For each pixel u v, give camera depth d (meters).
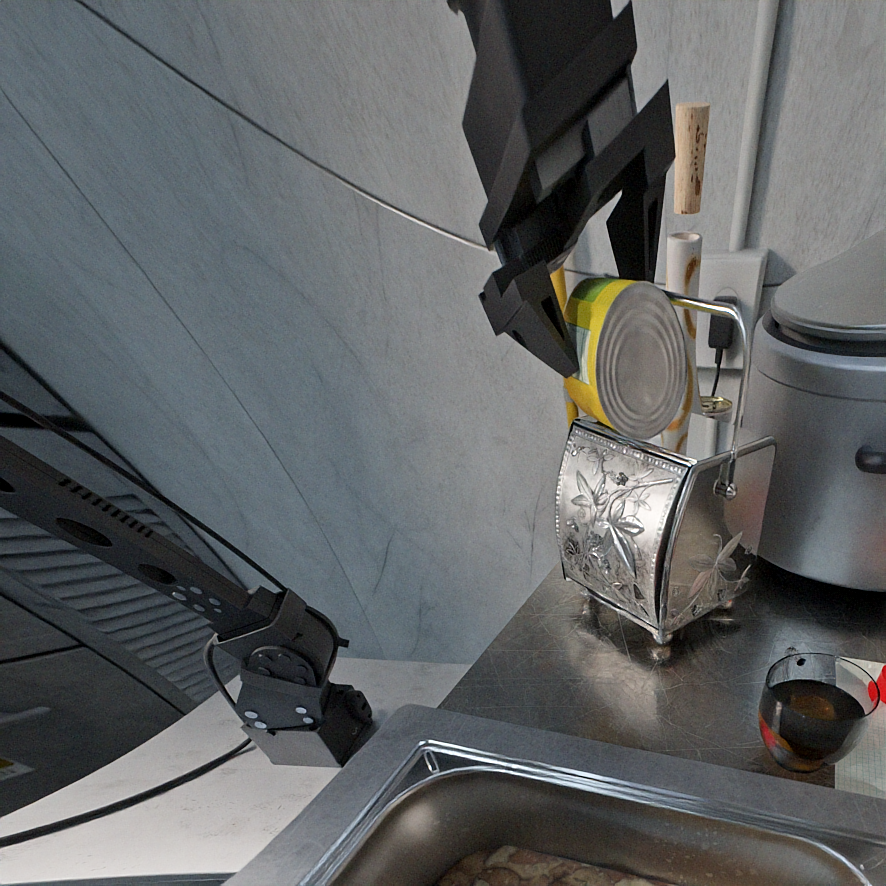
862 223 0.750
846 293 0.485
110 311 1.123
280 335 1.030
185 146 0.944
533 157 0.360
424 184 0.849
